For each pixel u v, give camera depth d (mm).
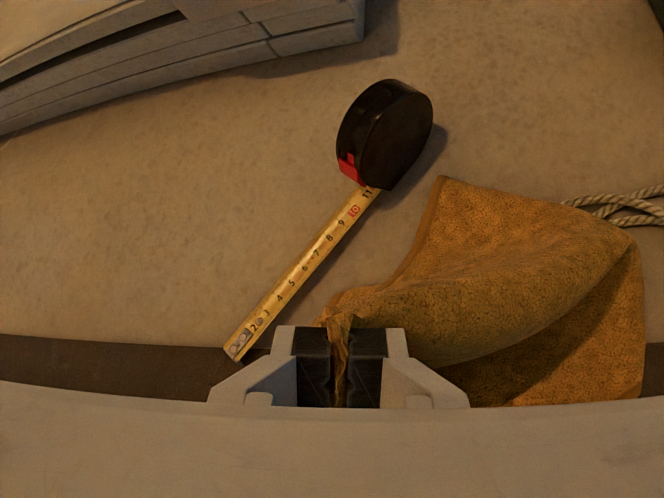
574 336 240
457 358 207
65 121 439
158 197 368
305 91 348
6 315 401
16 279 407
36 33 352
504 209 264
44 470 85
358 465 92
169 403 107
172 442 95
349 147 269
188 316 331
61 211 406
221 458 92
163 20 338
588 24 288
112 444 93
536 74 292
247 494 85
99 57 364
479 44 311
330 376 155
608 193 259
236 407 107
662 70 263
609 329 235
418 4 336
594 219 235
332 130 331
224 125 365
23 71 396
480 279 186
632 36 275
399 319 164
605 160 264
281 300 300
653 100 262
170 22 334
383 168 285
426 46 324
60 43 348
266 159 343
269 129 349
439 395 122
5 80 406
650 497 79
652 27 272
